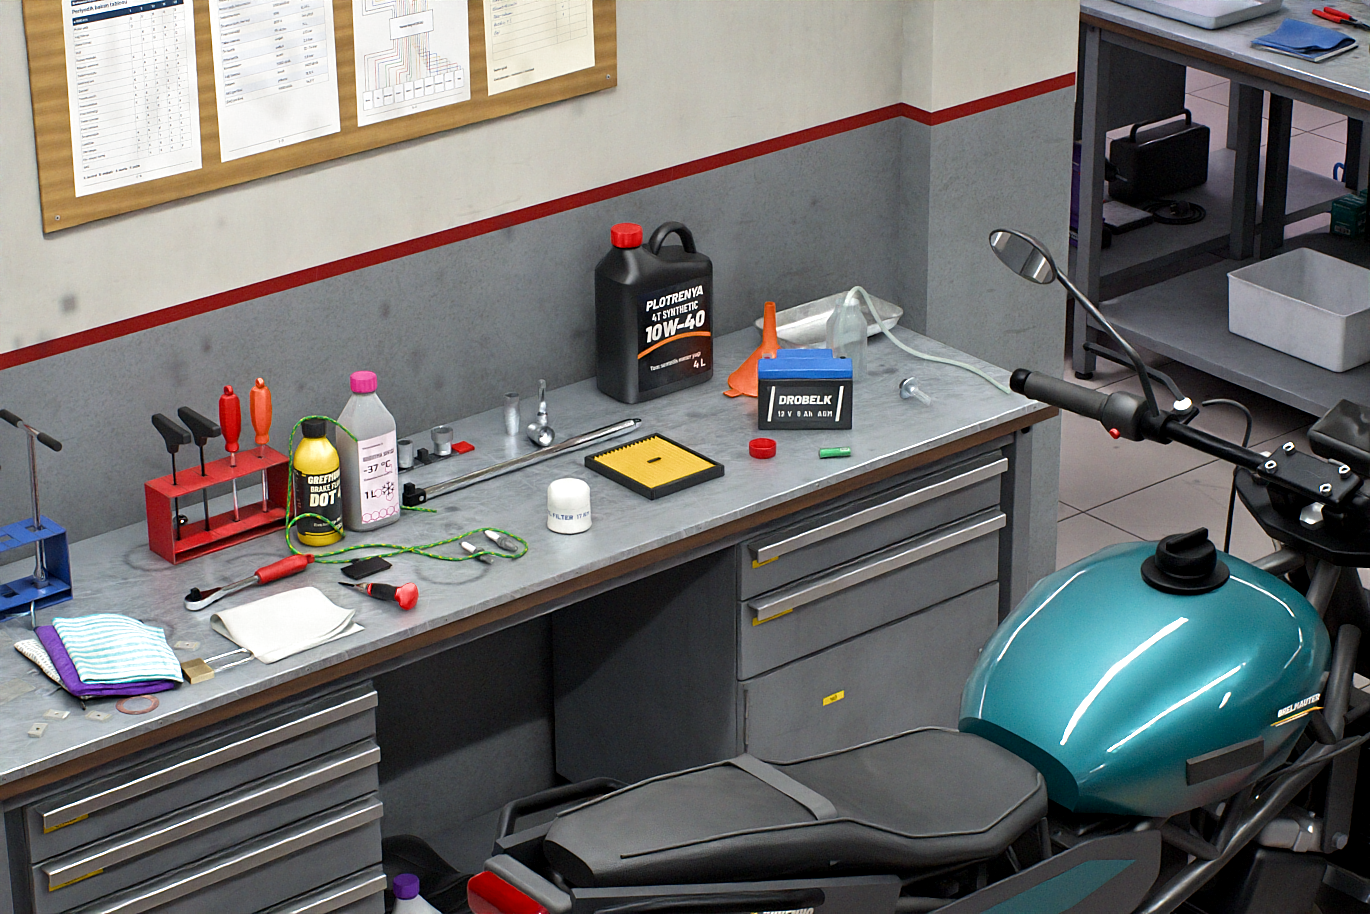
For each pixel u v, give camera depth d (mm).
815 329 5801
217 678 4699
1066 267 6219
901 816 3444
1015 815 3489
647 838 3247
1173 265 8591
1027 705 3625
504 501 5214
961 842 3430
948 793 3518
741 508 5186
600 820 3272
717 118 5660
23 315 4924
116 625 4768
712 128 5660
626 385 5534
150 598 4926
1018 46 5955
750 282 5827
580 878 3234
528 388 5582
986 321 6127
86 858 4607
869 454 5360
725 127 5678
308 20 5065
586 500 5100
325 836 4863
